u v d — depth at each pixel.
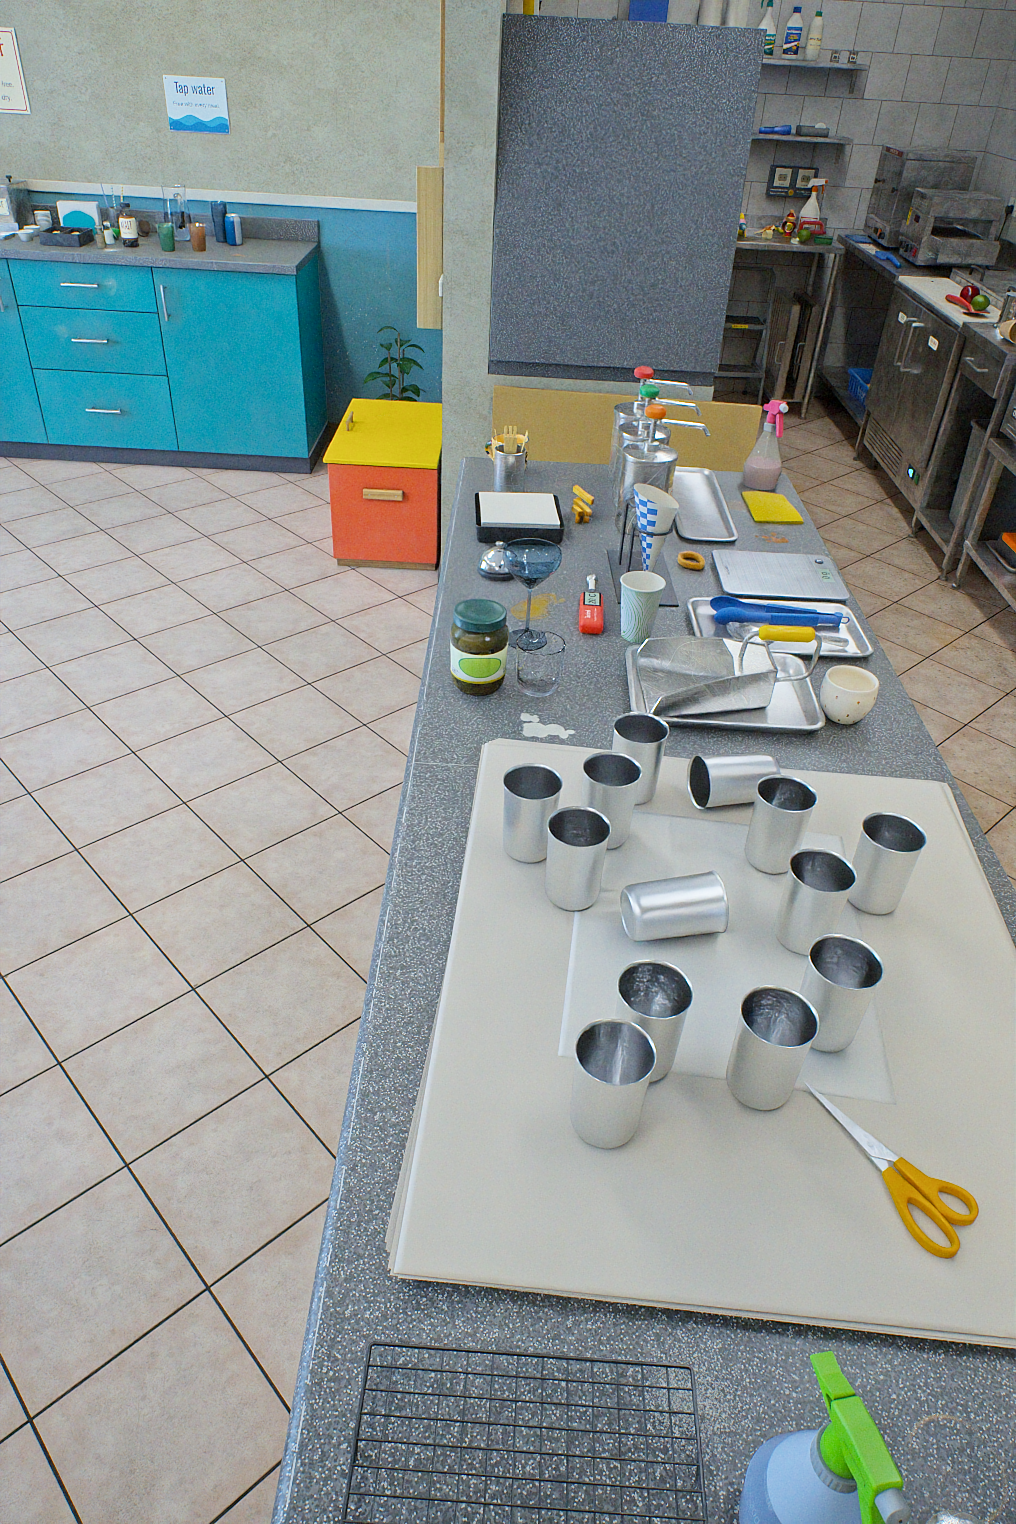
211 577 3.846
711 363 3.224
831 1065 1.065
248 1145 1.937
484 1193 0.931
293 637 3.509
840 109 5.308
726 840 1.354
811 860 1.186
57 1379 1.594
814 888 1.209
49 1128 1.946
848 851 1.348
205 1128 1.962
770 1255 0.896
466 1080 1.028
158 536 4.118
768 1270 0.885
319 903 2.471
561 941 1.191
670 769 1.479
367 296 4.703
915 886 1.298
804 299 5.597
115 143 4.360
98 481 4.555
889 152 5.234
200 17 4.090
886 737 1.605
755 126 5.362
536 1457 0.776
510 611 1.887
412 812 1.397
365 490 3.750
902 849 1.250
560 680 1.697
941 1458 0.789
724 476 2.517
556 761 1.481
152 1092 2.021
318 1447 0.775
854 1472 0.627
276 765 2.912
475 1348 0.823
